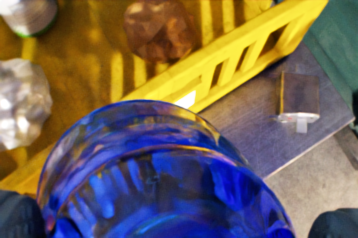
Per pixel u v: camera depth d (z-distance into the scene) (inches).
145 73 18.59
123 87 18.42
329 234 3.57
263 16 12.82
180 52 17.31
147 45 16.77
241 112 19.27
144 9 16.44
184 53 17.43
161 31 16.43
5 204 3.15
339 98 19.82
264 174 18.99
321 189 53.99
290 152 19.23
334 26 47.44
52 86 18.14
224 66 15.80
